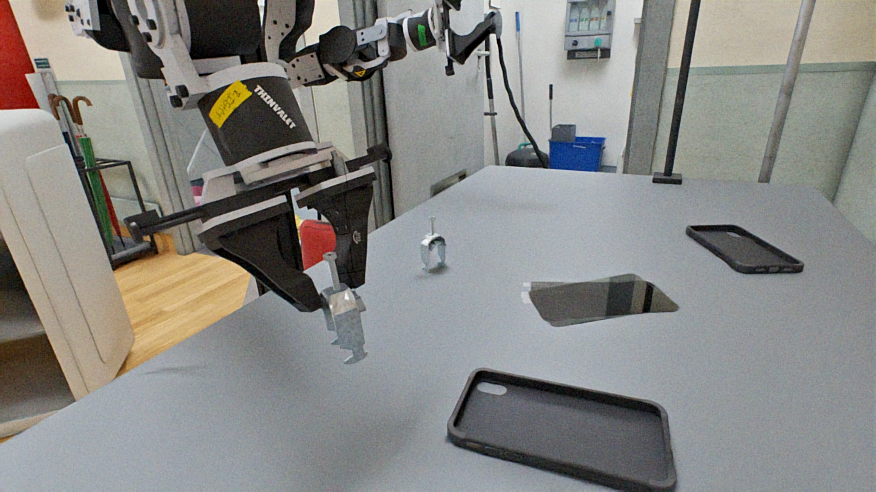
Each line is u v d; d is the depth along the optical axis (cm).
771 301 50.8
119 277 228.8
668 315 48.7
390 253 67.1
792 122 118.7
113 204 259.9
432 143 212.0
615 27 344.1
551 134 361.1
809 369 39.9
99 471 32.0
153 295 209.1
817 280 55.2
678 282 55.7
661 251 64.7
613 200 88.7
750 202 84.7
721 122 125.1
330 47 77.6
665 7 120.2
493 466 31.2
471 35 70.2
